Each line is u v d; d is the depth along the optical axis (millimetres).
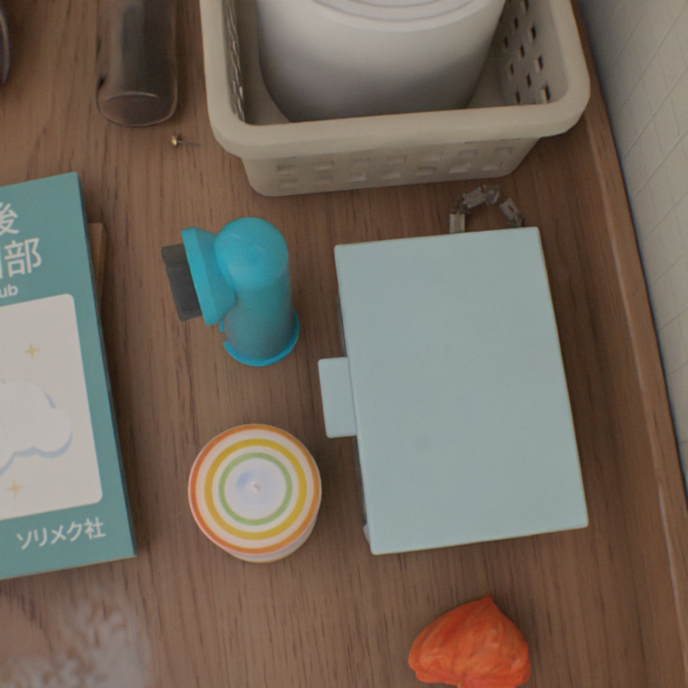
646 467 405
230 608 424
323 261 467
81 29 497
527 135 406
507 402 395
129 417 445
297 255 467
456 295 406
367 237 471
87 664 416
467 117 395
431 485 386
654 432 399
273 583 428
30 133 480
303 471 368
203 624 422
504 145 436
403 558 432
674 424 405
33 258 434
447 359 399
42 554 400
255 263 349
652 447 398
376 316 403
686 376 388
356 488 440
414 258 410
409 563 432
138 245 466
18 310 427
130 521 412
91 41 495
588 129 435
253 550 361
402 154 435
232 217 471
